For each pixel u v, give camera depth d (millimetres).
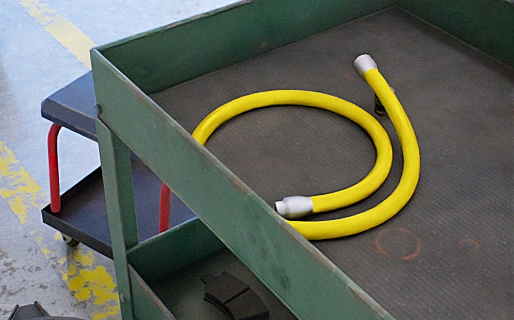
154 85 920
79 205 1928
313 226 723
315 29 1035
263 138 855
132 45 873
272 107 901
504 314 665
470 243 731
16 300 1817
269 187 791
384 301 675
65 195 1918
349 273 700
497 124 880
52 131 1751
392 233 741
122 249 988
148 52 891
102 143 907
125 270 1009
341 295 595
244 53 980
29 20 2857
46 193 2112
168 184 796
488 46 997
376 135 837
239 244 710
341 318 608
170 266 1103
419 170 795
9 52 2681
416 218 757
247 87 933
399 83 944
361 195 763
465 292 684
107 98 850
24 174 2173
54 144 1763
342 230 726
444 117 890
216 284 1076
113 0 2986
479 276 699
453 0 1017
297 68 968
